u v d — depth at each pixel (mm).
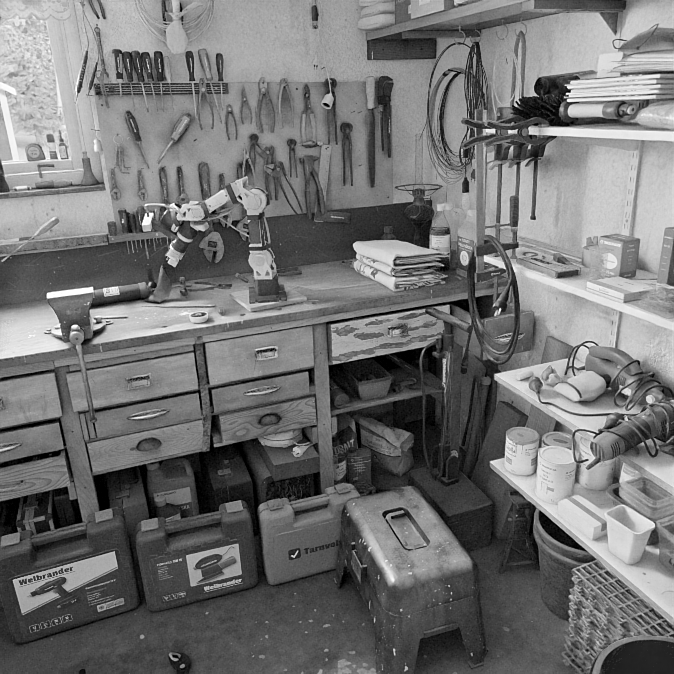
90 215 2273
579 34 1804
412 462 2689
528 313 2148
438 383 2444
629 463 1469
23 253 2174
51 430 1882
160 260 2393
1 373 1769
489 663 1768
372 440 2686
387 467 2662
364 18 2327
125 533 1914
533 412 2192
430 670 1755
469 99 2169
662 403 1532
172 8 2159
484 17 1860
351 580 2096
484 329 2019
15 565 1805
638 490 1760
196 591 2009
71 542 1913
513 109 1754
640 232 1715
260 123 2353
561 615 1900
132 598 1992
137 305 2172
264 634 1898
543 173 2043
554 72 1922
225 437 2106
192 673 1777
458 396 2439
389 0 2202
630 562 1574
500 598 1995
